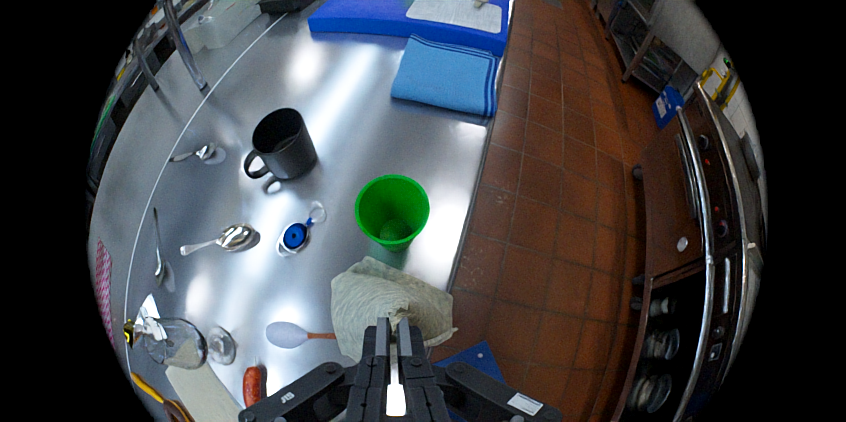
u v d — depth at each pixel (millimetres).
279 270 392
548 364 1092
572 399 1016
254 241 405
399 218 424
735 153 552
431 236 426
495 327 1157
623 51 1876
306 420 86
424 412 83
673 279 855
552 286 1232
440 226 432
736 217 460
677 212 917
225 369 318
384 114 505
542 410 84
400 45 590
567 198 1407
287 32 621
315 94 521
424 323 241
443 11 584
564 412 989
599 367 1074
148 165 447
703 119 727
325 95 520
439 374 116
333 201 438
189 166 450
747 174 533
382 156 472
